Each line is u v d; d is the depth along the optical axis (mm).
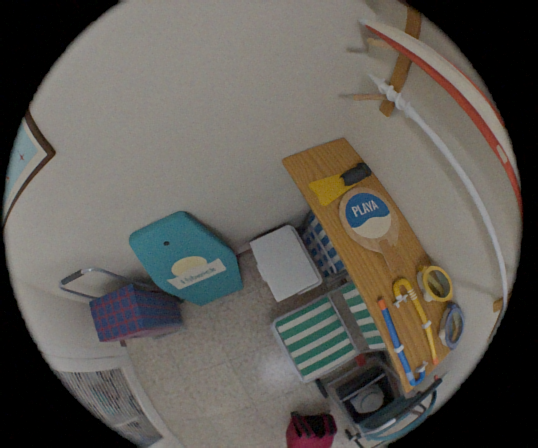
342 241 682
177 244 892
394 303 579
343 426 1037
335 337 1185
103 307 876
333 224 707
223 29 331
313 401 1176
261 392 1231
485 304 362
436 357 466
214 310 1491
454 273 519
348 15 358
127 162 517
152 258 888
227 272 1253
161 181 646
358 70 559
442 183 485
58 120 290
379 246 646
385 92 478
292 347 1177
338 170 792
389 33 304
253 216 1160
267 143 719
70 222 556
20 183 293
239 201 967
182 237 874
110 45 238
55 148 337
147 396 1162
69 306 949
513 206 224
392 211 694
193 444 974
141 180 599
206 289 1313
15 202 301
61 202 472
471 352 386
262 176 878
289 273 1255
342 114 735
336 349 1153
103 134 406
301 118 676
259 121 617
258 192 972
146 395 1161
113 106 365
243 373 1297
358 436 611
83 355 820
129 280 937
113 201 604
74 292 773
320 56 477
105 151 448
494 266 329
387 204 707
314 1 309
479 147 307
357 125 749
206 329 1434
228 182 814
